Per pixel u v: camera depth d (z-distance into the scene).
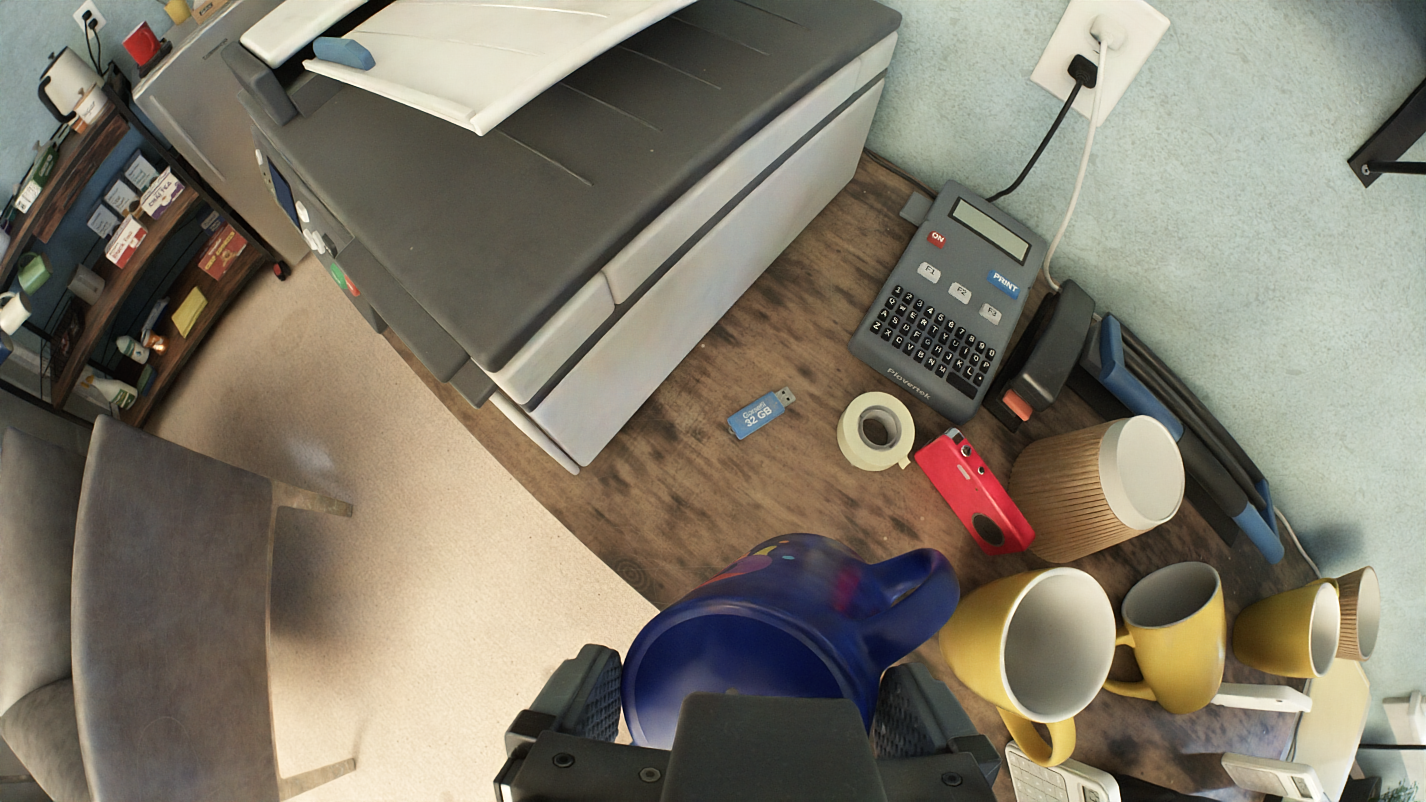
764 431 0.367
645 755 0.088
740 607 0.136
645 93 0.225
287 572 0.998
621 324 0.253
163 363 1.041
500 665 0.961
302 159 0.220
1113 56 0.234
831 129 0.308
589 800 0.073
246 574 0.661
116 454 0.404
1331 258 0.180
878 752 0.137
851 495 0.352
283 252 1.186
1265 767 0.197
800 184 0.332
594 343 0.240
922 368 0.351
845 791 0.055
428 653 0.960
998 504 0.294
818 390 0.378
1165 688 0.251
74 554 0.311
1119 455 0.250
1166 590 0.302
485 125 0.138
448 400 0.372
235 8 0.602
